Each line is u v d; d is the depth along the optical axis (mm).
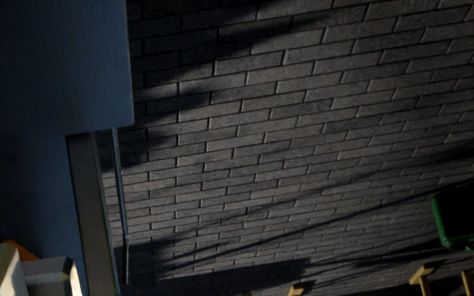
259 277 5412
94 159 947
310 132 3536
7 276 207
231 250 4828
